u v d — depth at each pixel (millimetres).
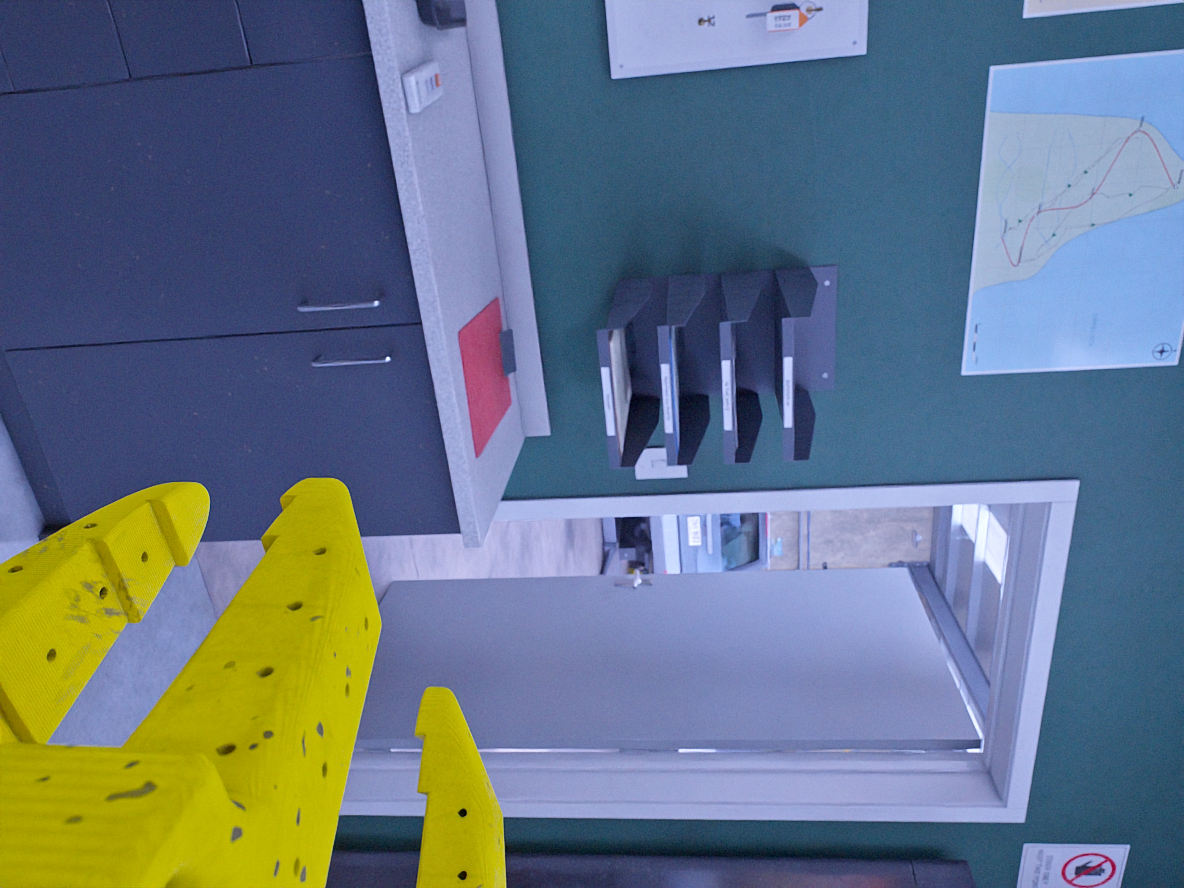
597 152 1662
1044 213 1628
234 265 1365
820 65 1559
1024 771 2198
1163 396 1757
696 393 1852
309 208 1314
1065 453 1831
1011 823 2291
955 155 1601
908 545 17780
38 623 97
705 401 1824
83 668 104
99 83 1284
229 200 1321
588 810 2410
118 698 1869
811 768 2420
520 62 1606
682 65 1567
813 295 1532
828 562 18141
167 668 2043
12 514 1606
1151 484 1842
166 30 1224
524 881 2350
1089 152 1575
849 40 1523
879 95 1570
